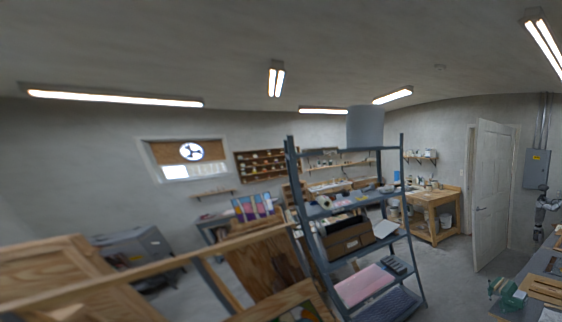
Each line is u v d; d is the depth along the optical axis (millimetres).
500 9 685
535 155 2561
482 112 2660
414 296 1688
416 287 1956
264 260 561
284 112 1359
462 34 917
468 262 2688
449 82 1937
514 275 2598
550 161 2617
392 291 1608
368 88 1631
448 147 3045
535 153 2552
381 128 994
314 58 614
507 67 1552
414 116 3075
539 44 995
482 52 1222
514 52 1235
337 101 1780
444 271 2373
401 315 1413
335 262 802
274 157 1403
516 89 2270
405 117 3156
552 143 2526
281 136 1449
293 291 564
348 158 3091
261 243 541
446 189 3271
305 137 1925
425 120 3022
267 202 770
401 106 2984
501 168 2520
